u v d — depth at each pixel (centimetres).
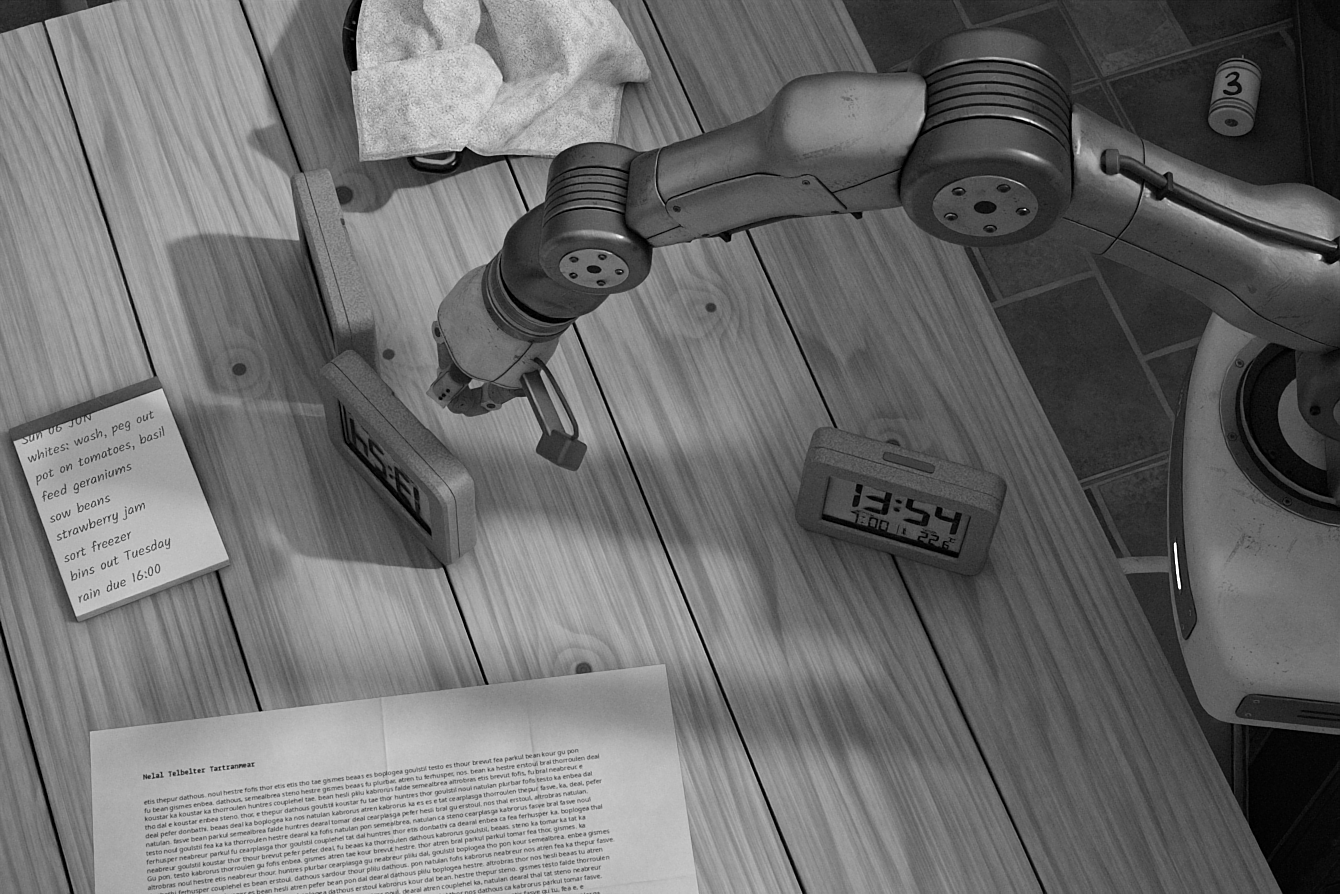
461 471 159.0
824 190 130.8
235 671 163.0
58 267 176.6
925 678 164.6
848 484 163.3
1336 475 149.3
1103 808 160.9
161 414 170.4
